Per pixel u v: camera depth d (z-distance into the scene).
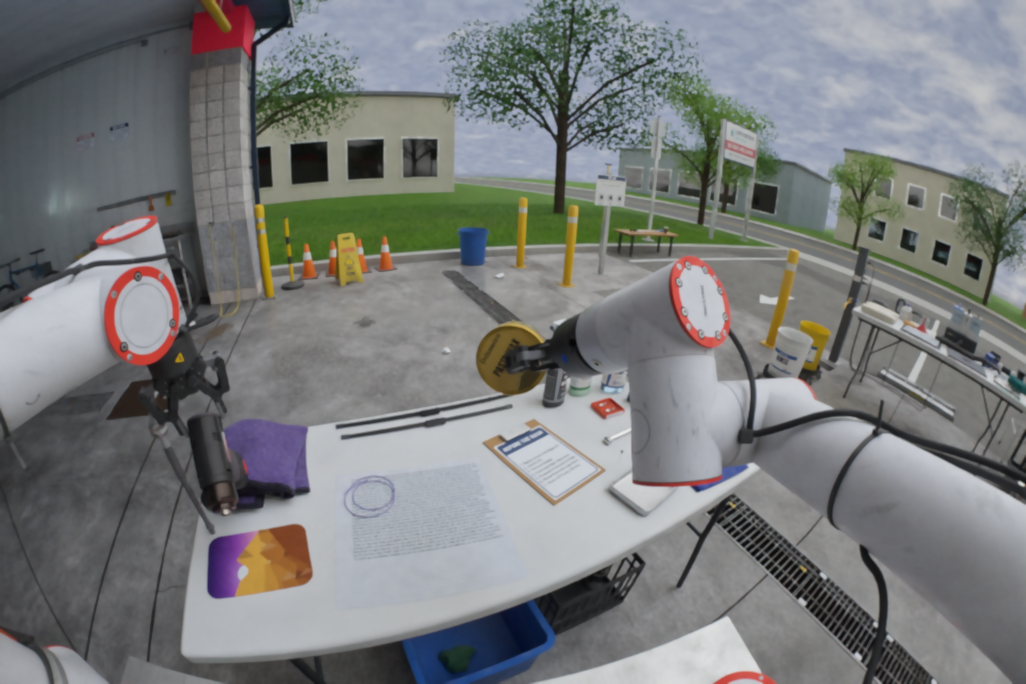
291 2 2.988
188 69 3.002
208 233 3.591
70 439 1.566
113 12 1.818
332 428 0.934
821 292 5.428
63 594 0.720
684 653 0.421
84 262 0.249
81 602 0.740
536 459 0.852
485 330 3.389
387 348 3.010
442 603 0.524
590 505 0.723
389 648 0.974
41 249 2.613
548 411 1.036
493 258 5.979
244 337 3.116
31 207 2.589
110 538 1.081
